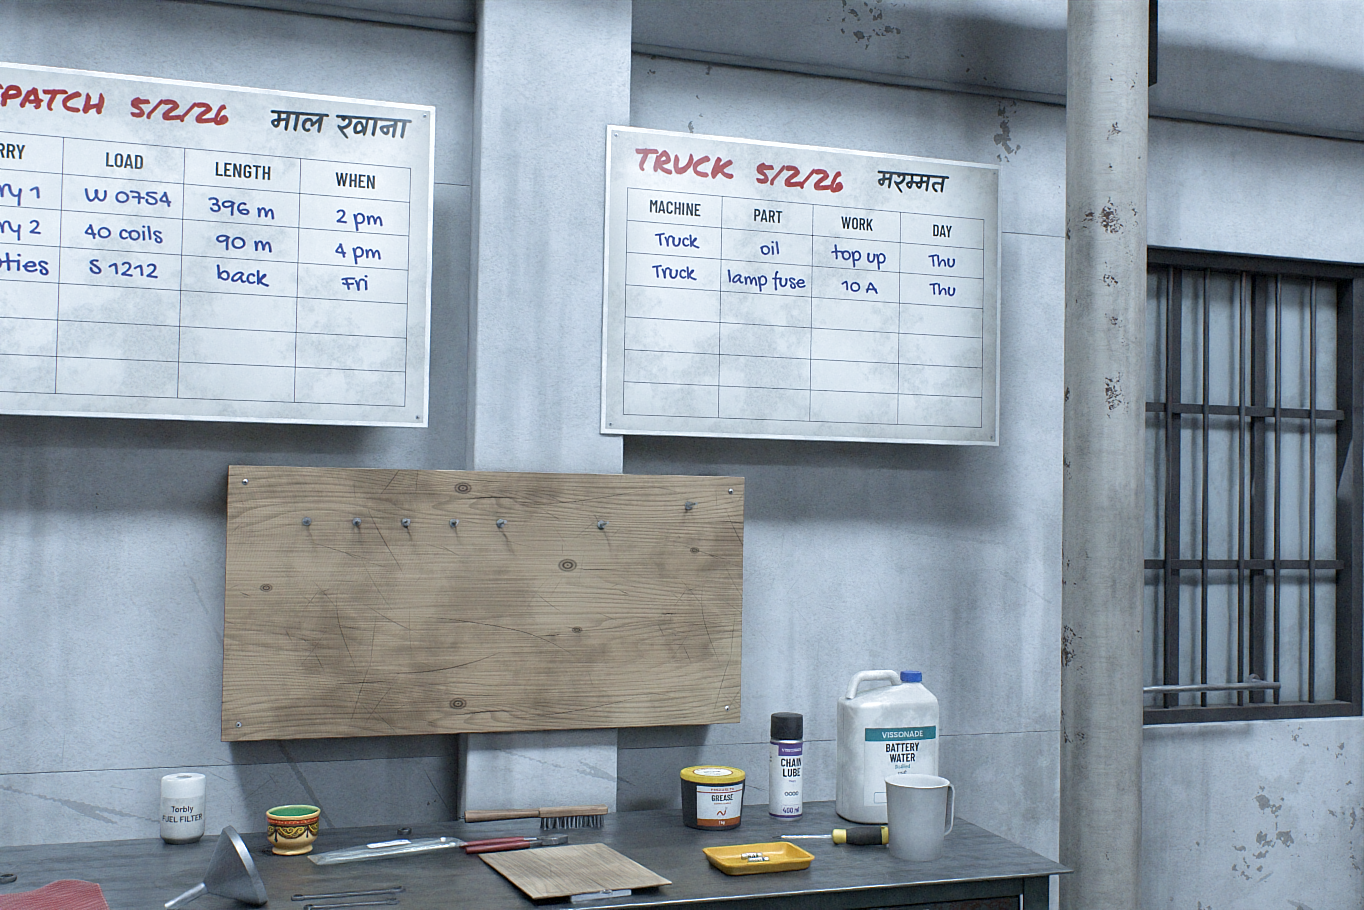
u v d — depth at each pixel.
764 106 2.990
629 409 2.750
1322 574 3.531
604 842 2.483
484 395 2.666
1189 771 3.290
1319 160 3.451
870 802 2.652
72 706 2.537
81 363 2.439
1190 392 3.418
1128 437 2.718
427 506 2.602
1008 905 2.356
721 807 2.581
